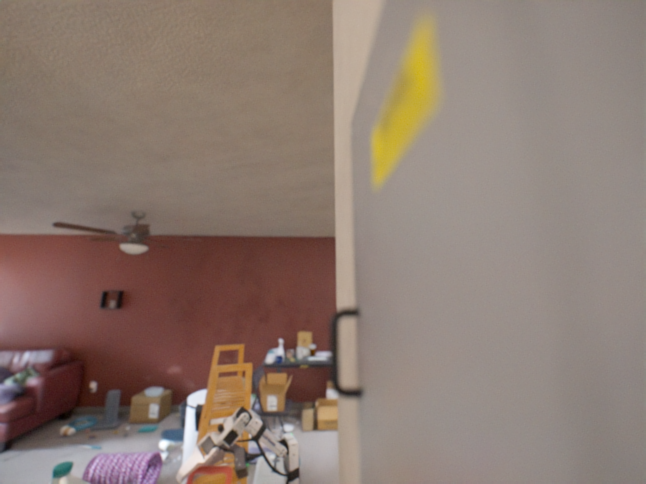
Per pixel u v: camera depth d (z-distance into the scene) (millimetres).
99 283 3943
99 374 3712
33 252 3977
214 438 622
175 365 3786
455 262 106
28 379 3197
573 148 61
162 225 3552
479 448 90
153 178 2109
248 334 3917
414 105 147
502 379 80
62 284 3912
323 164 1885
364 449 262
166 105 1294
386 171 197
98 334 3809
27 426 2934
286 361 3398
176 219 3267
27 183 2201
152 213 3023
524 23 75
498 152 83
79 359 3735
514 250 76
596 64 56
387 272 193
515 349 75
